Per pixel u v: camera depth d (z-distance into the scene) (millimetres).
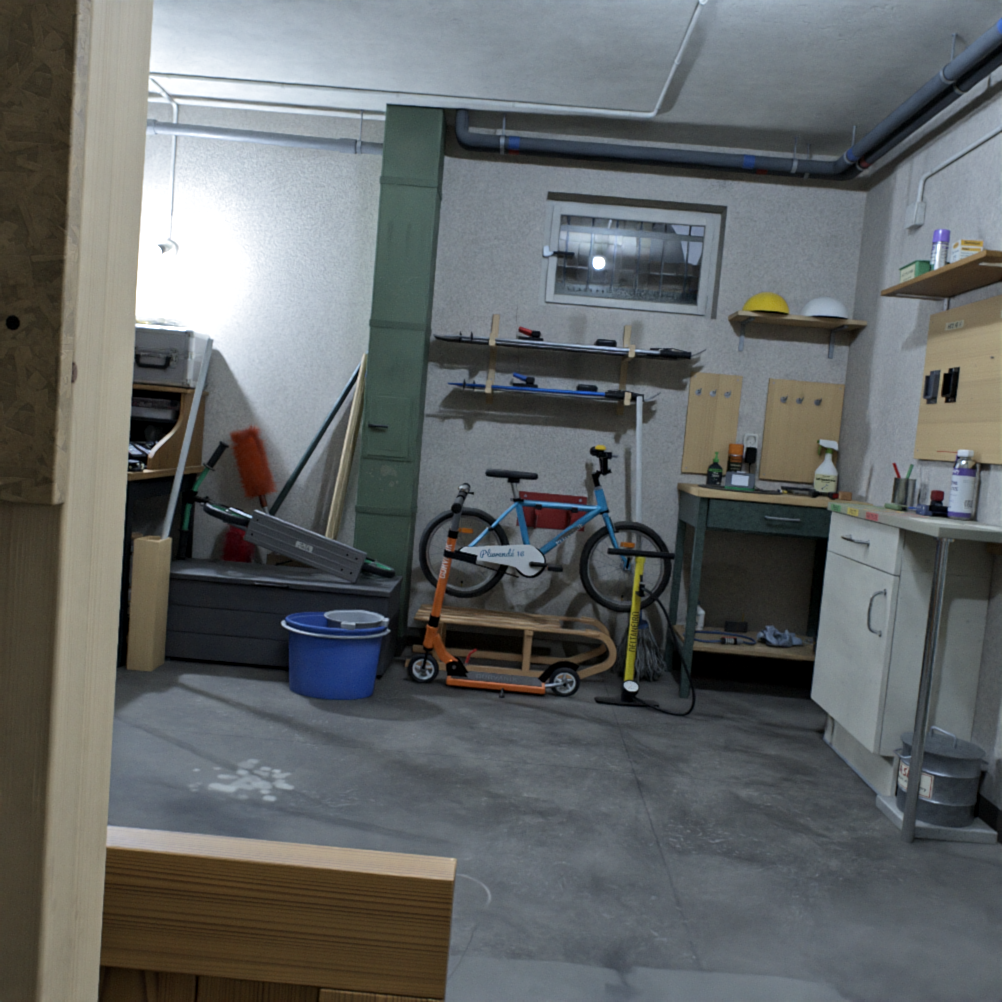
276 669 3702
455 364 4186
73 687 468
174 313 4200
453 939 1859
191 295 4193
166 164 4154
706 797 2734
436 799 2549
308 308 4184
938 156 3374
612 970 1798
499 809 2518
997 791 2614
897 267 3666
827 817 2660
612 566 4235
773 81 3323
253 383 4214
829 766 3105
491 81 3553
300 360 4202
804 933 2000
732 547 4215
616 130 3990
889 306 3713
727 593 4231
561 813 2527
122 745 2748
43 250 423
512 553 3836
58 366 427
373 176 4135
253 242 4169
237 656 3668
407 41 3248
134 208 491
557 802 2601
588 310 4154
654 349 3952
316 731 3015
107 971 789
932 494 3040
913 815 2521
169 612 3662
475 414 4200
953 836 2564
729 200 4105
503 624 3881
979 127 3074
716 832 2490
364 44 3306
